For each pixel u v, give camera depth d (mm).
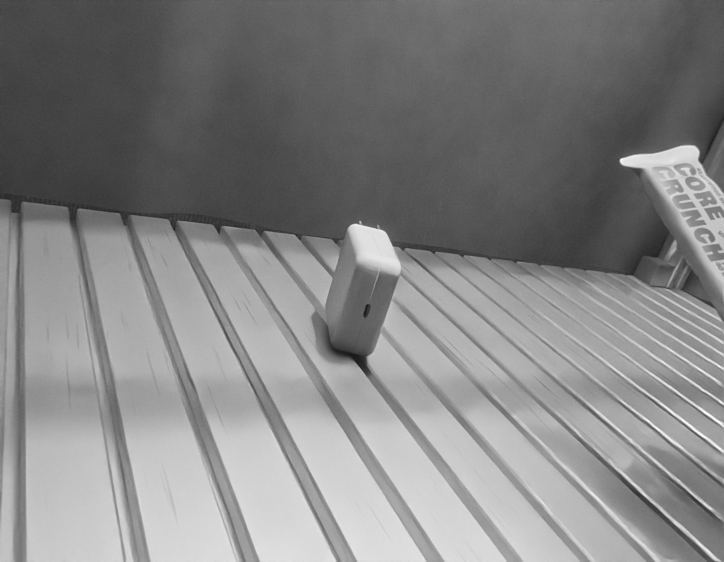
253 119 679
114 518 295
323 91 684
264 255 650
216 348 458
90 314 474
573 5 781
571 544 378
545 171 871
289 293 582
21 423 339
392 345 560
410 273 729
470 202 852
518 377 560
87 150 615
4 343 392
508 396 521
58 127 598
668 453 510
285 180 713
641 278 1020
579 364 627
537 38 784
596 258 1019
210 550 294
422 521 353
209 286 553
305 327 529
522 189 870
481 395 509
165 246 598
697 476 490
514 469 426
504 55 775
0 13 537
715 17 896
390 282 480
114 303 474
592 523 397
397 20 681
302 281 619
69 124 600
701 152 995
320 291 607
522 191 871
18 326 433
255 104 673
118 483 331
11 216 590
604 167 925
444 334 598
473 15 732
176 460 341
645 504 433
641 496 447
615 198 977
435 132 781
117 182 636
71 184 623
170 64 609
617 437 510
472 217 863
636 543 395
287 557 303
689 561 390
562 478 433
